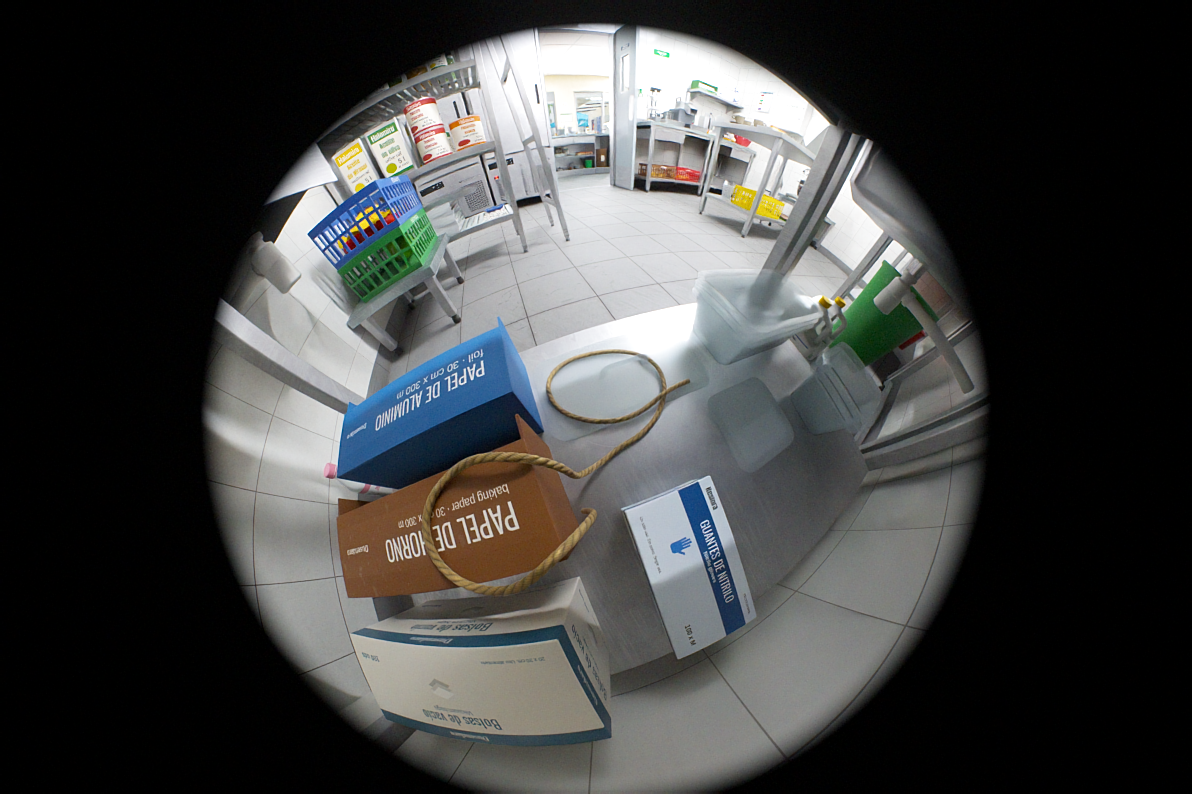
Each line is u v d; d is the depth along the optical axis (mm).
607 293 781
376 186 206
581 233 1087
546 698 82
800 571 241
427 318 817
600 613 231
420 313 848
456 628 133
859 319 462
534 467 190
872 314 392
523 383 306
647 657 195
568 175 2717
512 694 82
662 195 1713
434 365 241
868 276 954
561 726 67
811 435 318
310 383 167
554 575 256
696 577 192
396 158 282
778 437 322
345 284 422
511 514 168
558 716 73
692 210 1434
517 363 311
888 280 270
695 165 1753
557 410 359
